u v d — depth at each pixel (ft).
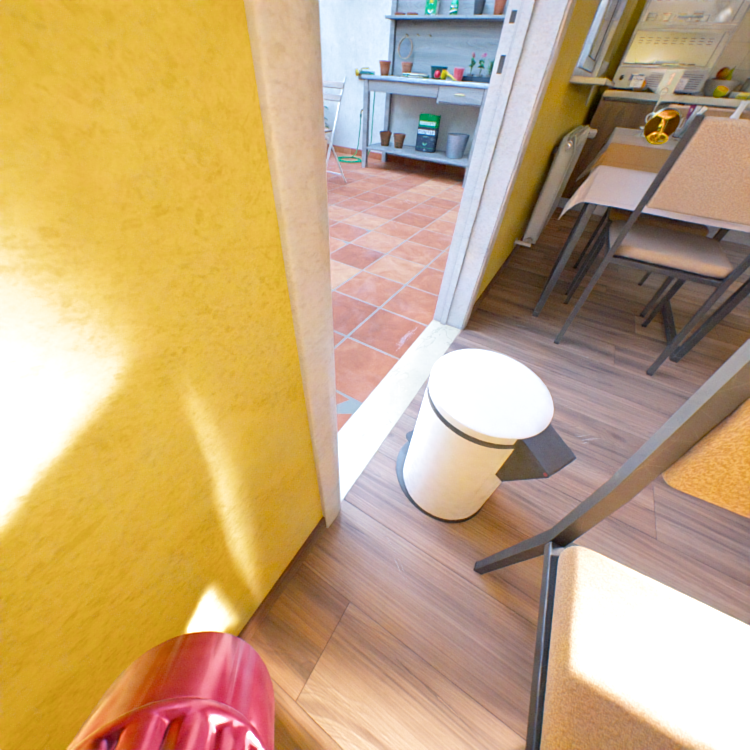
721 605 2.480
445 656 2.178
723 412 0.879
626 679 1.038
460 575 2.538
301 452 1.706
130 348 0.699
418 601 2.397
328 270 1.172
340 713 1.960
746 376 0.818
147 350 0.734
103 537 0.840
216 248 0.779
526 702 2.037
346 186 10.784
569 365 4.507
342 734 1.898
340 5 11.737
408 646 2.206
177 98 0.586
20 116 0.440
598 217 9.694
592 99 8.718
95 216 0.554
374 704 1.995
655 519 2.951
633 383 4.301
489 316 5.329
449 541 2.719
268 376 1.175
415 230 8.082
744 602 2.503
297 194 0.883
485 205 3.768
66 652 0.891
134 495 0.871
